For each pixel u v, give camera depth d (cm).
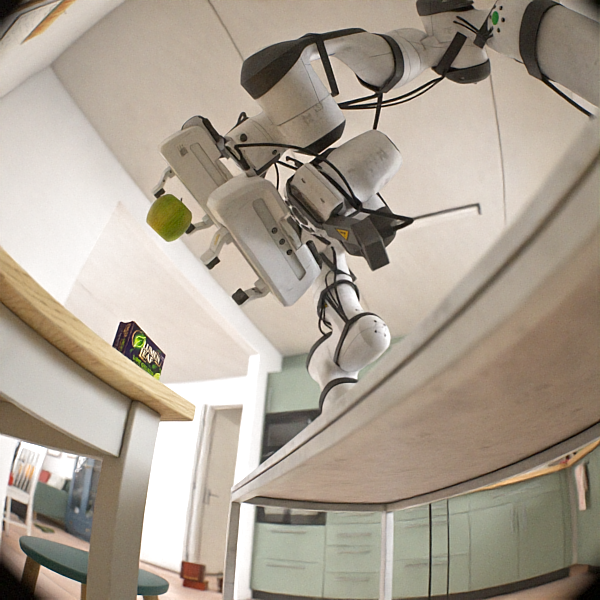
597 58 21.5
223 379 435.4
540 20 25.0
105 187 192.6
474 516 198.5
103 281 301.6
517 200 214.4
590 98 26.7
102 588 24.1
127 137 191.9
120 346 41.1
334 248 97.9
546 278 12.4
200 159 52.6
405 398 20.9
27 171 136.3
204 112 182.1
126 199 209.9
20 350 26.4
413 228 236.6
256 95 46.0
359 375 332.2
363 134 50.2
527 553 162.4
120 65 153.8
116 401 36.9
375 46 50.7
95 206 183.3
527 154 186.1
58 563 34.2
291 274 51.3
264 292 50.9
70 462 443.5
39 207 144.0
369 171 48.0
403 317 322.0
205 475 372.7
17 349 26.1
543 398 27.7
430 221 230.7
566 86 29.9
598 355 21.7
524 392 26.3
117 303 327.0
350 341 81.6
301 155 204.1
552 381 24.9
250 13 137.3
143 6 127.7
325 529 233.6
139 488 34.7
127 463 34.4
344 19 139.0
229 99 176.2
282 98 45.0
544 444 42.5
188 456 373.6
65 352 31.5
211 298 284.1
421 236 247.5
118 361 34.4
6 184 123.5
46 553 36.6
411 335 21.8
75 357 32.1
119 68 155.2
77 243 167.6
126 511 31.5
